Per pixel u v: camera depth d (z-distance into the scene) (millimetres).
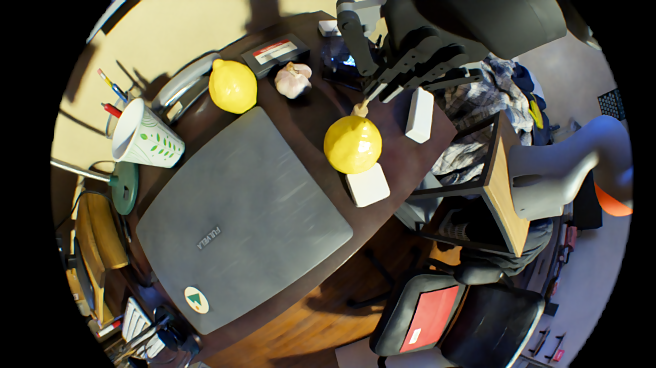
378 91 137
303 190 186
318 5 308
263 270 164
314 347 824
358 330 908
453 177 921
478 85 555
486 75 541
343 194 219
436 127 269
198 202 157
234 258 159
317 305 892
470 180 883
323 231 184
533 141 520
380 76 111
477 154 717
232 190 169
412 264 928
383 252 1023
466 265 392
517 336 192
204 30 170
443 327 525
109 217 98
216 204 163
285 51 213
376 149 160
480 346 313
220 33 209
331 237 185
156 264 123
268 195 178
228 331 152
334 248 184
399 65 89
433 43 60
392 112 252
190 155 181
